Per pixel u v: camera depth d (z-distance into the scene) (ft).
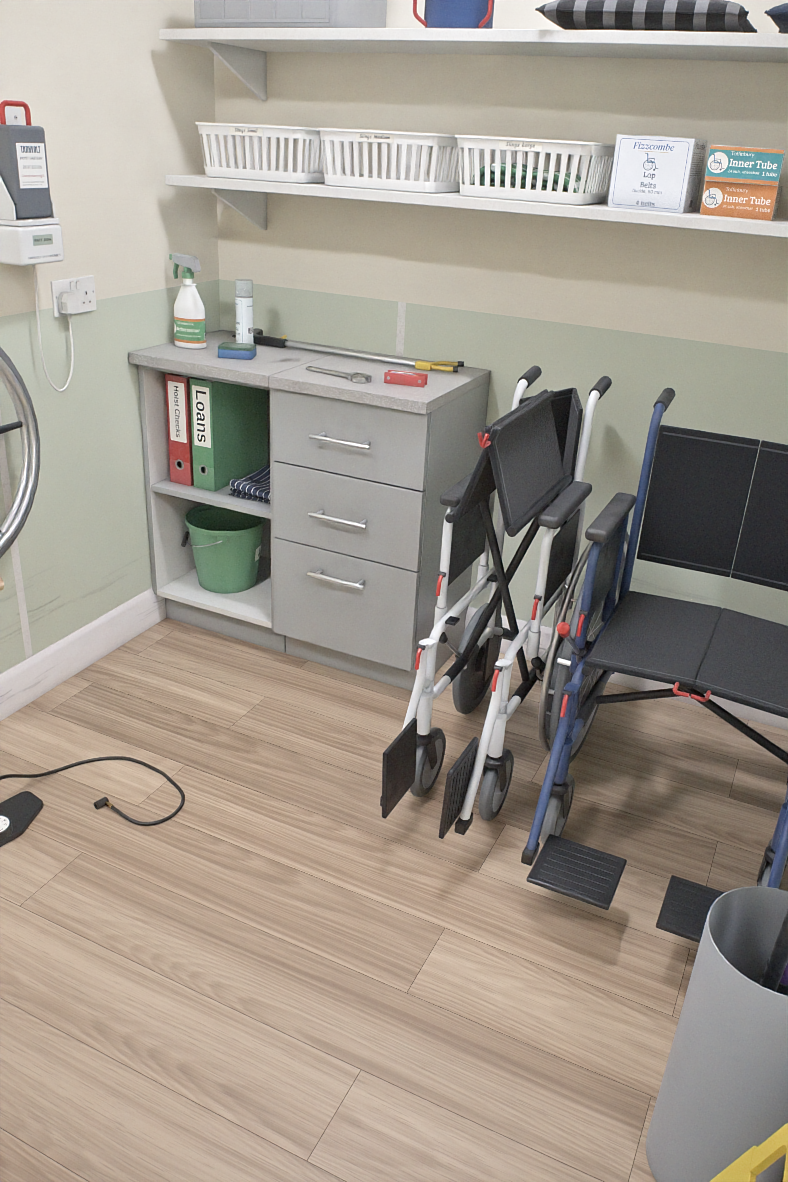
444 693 8.677
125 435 8.583
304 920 6.071
